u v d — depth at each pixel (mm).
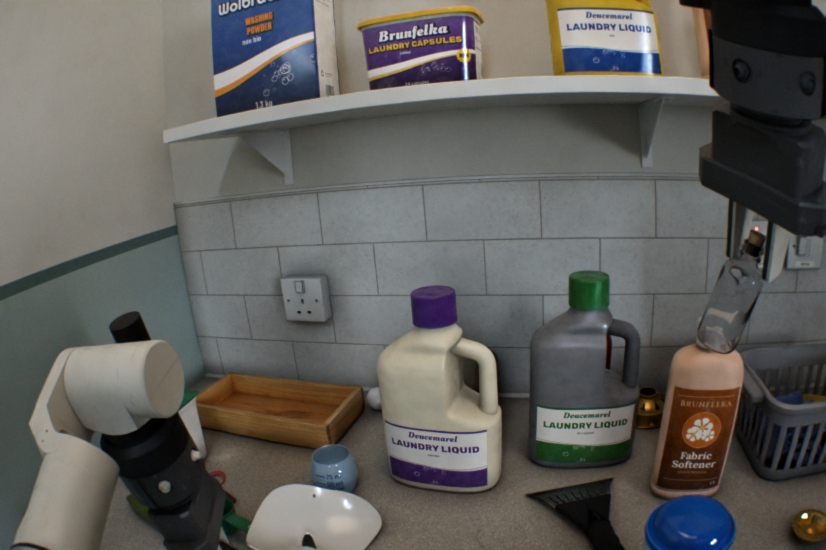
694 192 768
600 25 602
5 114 592
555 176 829
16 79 600
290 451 829
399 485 722
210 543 436
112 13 790
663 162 779
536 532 590
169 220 1040
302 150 946
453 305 654
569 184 827
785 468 551
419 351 658
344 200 941
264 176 982
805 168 245
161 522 417
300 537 583
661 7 699
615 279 849
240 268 1044
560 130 814
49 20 639
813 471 541
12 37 567
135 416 372
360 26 687
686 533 316
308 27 706
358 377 1039
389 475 749
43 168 693
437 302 640
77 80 740
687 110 741
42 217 700
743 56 233
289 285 982
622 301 855
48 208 712
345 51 870
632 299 849
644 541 353
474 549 575
